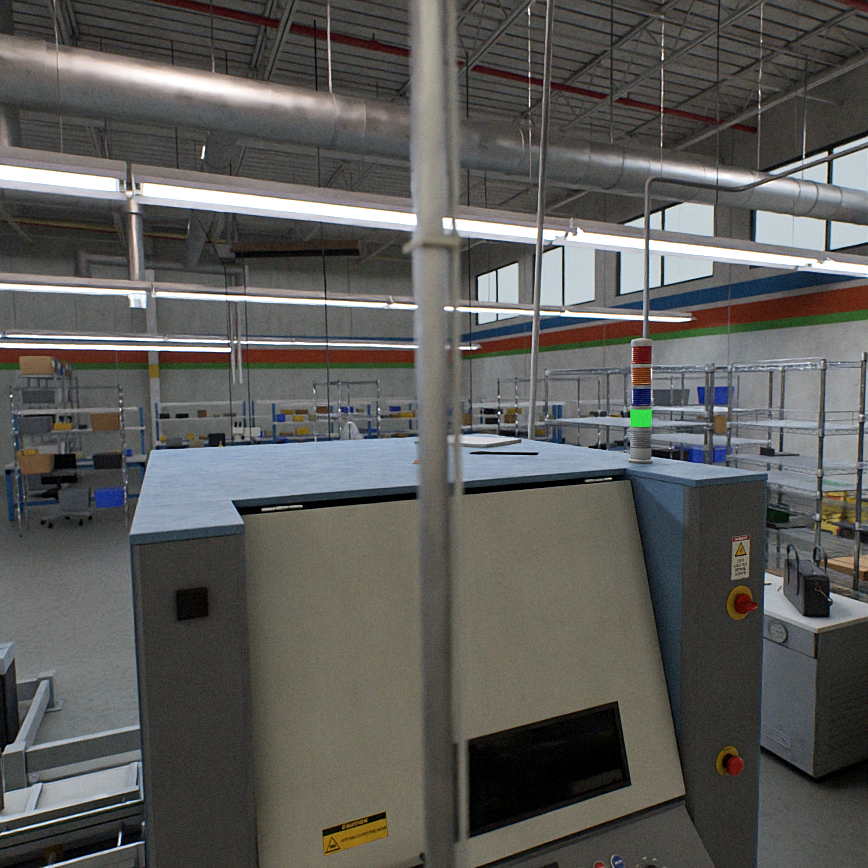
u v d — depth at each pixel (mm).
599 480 1369
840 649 2802
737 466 9006
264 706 1024
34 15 6267
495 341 15428
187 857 896
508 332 14825
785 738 2904
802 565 3005
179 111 3781
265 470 1463
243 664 912
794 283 8066
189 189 2901
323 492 1148
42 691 3442
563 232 3841
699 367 4123
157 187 2844
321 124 4100
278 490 1175
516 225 3593
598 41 6891
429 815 382
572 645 1257
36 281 5428
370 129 4229
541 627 1239
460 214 3478
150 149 9816
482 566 1219
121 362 14318
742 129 8382
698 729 1274
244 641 913
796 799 2729
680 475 1285
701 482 1232
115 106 3659
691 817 1288
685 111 8713
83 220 13808
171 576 863
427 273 354
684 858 1215
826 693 2785
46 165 2605
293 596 1077
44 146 9612
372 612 1121
